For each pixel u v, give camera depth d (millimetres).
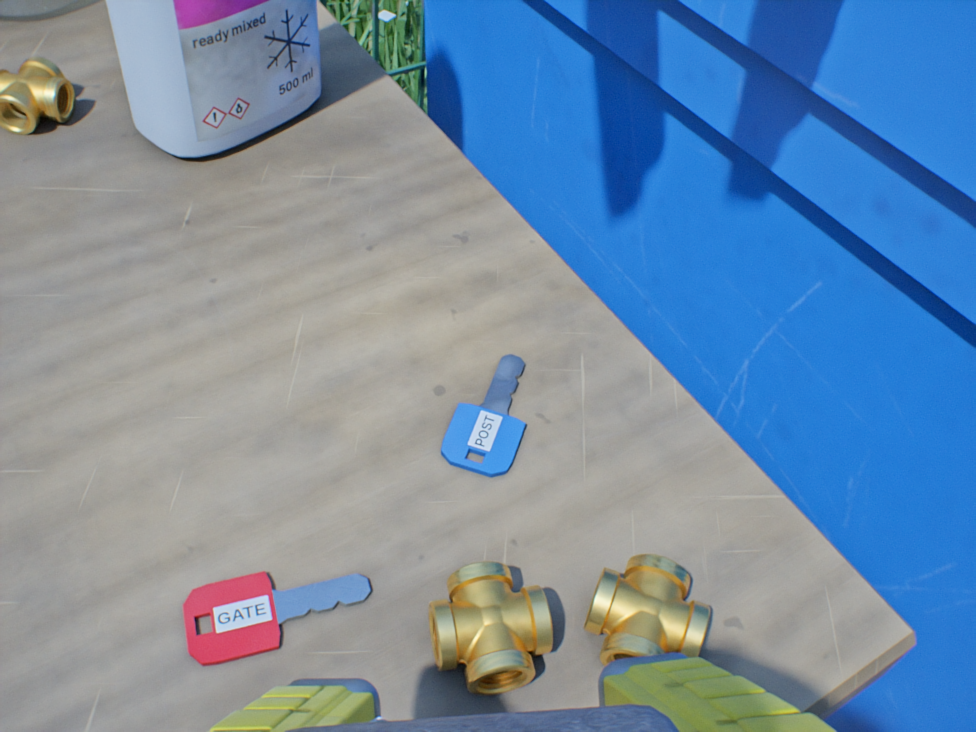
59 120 396
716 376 432
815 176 321
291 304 344
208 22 349
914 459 352
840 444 382
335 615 267
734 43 327
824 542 297
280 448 303
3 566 268
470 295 355
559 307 355
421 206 386
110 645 256
